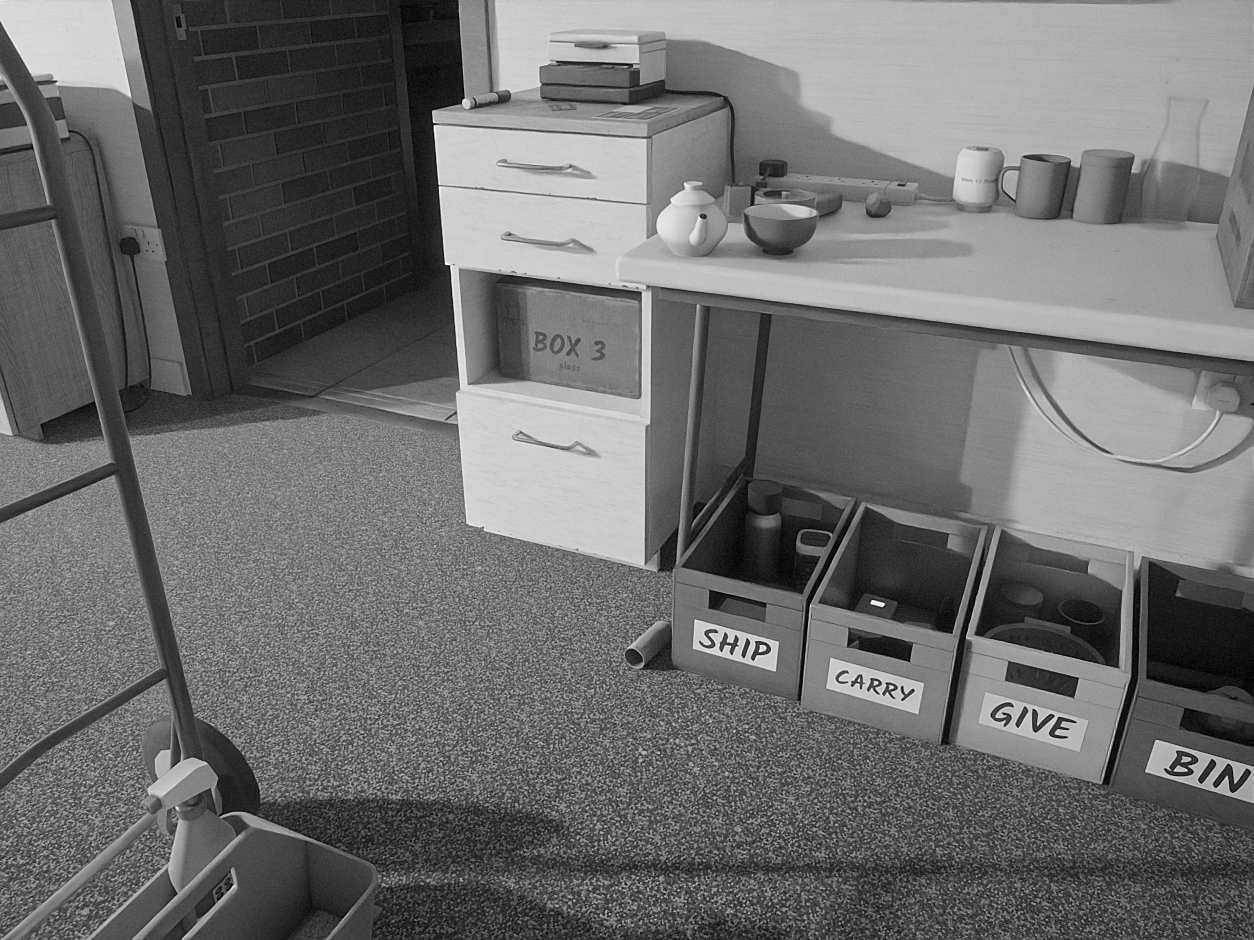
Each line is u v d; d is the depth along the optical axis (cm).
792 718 172.2
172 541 225.2
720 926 135.4
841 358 212.8
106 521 233.3
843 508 198.7
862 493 222.5
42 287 265.5
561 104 189.9
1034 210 174.6
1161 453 194.0
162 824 120.8
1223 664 179.5
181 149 270.6
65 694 178.6
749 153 203.3
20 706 175.8
